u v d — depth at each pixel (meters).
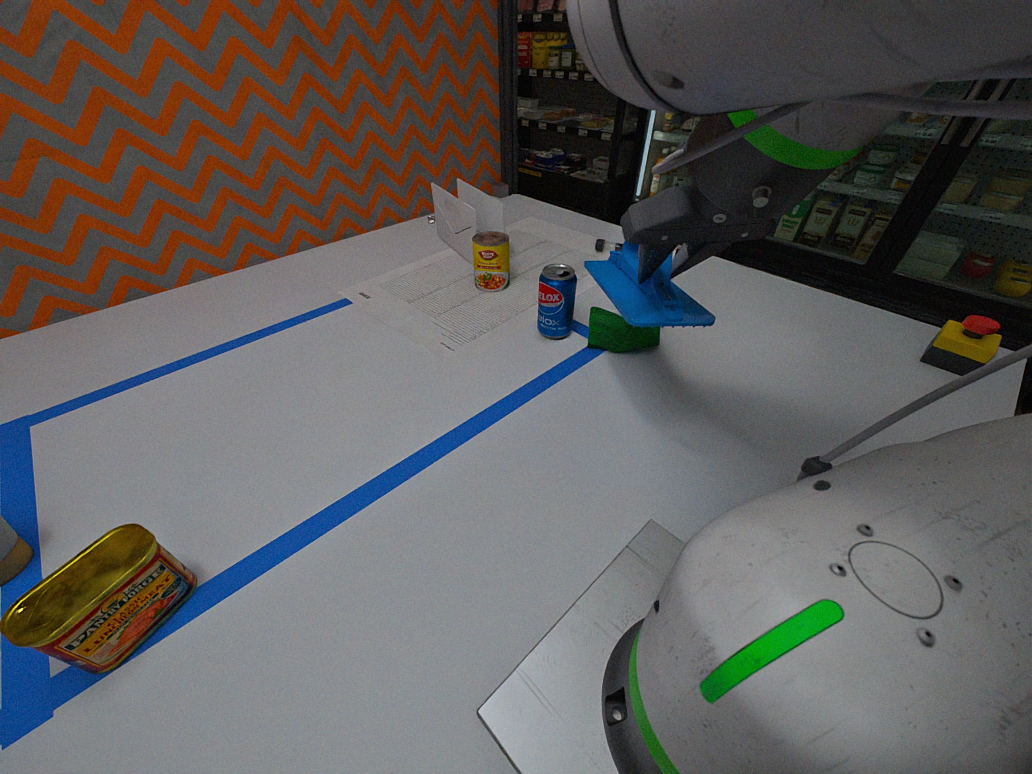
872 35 0.104
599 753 0.314
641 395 0.638
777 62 0.126
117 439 0.577
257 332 0.776
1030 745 0.144
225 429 0.590
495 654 0.378
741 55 0.131
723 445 0.562
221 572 0.436
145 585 0.370
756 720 0.157
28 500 0.504
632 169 2.346
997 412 0.606
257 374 0.683
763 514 0.200
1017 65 0.128
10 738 0.335
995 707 0.141
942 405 0.617
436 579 0.429
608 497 0.502
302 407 0.623
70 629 0.328
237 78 0.814
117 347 0.743
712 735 0.188
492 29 1.111
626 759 0.294
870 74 0.116
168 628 0.396
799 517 0.191
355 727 0.339
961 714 0.138
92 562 0.362
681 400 0.629
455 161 1.224
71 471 0.536
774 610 0.158
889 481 0.204
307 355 0.721
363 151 1.037
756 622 0.159
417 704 0.350
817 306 0.833
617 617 0.386
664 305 0.436
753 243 2.050
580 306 0.839
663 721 0.232
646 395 0.638
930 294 1.679
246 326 0.792
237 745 0.331
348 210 1.081
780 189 0.285
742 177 0.287
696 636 0.182
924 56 0.104
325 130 0.959
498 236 0.856
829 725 0.141
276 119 0.887
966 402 0.622
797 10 0.109
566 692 0.343
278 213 0.975
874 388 0.647
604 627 0.379
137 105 0.741
